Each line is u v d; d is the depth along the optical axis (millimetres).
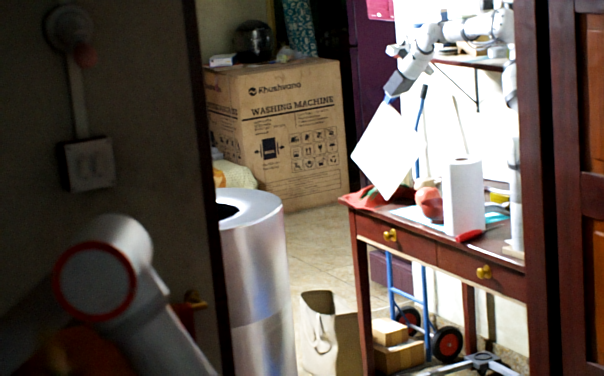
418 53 3802
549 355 3077
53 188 2336
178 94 2421
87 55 2198
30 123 2293
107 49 2337
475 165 3584
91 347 2335
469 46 3675
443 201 3848
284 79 7038
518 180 3313
